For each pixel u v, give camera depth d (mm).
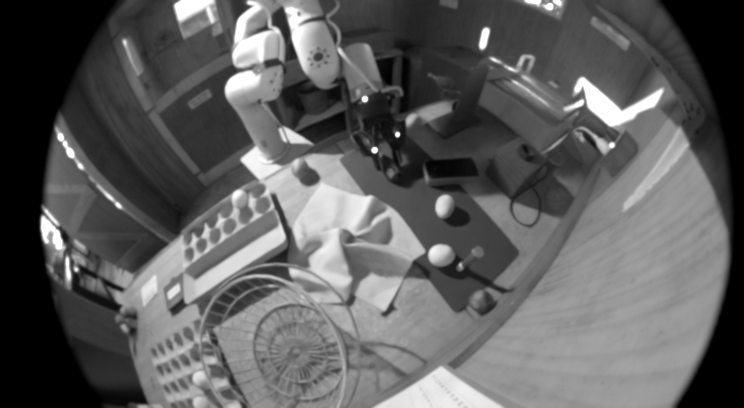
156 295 315
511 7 848
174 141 1045
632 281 84
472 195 480
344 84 1374
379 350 321
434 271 390
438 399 141
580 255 224
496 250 410
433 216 448
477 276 384
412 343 328
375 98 395
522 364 138
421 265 396
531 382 105
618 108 659
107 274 918
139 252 992
